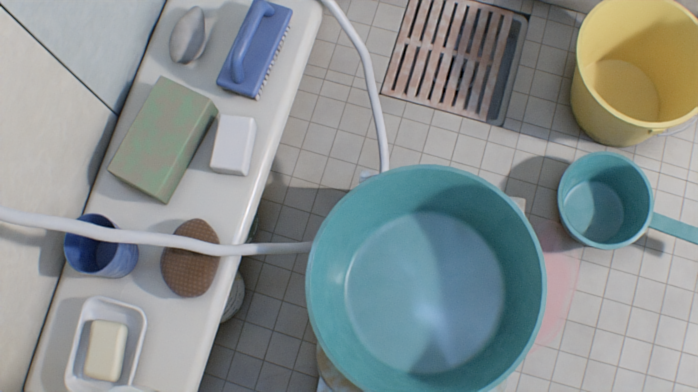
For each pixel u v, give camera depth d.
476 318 0.910
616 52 1.227
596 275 1.163
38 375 0.883
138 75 0.977
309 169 1.240
